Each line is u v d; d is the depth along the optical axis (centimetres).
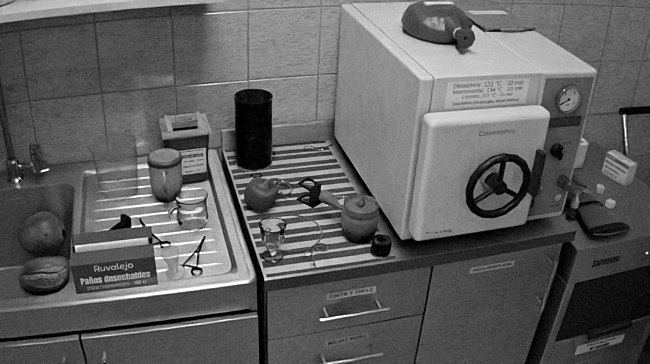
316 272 142.8
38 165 155.5
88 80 167.6
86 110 171.6
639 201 187.6
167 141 164.3
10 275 173.9
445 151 132.8
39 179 170.9
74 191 166.7
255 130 171.7
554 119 143.6
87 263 129.8
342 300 152.2
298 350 156.9
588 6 197.2
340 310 153.7
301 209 163.3
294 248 149.6
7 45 156.2
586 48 205.4
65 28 158.7
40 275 165.0
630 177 194.2
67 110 170.0
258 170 178.1
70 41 160.9
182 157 167.8
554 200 156.6
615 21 203.0
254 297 145.0
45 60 161.4
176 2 139.5
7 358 133.0
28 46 158.1
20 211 170.1
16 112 166.0
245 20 171.3
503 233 157.5
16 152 171.6
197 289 136.5
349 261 146.3
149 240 143.9
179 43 169.6
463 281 160.2
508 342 178.8
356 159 174.7
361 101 165.7
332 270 143.7
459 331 169.9
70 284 135.1
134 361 142.7
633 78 217.6
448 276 157.8
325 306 151.7
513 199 138.8
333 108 192.1
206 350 146.6
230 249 148.9
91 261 130.5
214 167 179.6
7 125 161.7
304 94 187.2
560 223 161.9
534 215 157.3
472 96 134.7
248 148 174.4
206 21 168.5
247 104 167.9
